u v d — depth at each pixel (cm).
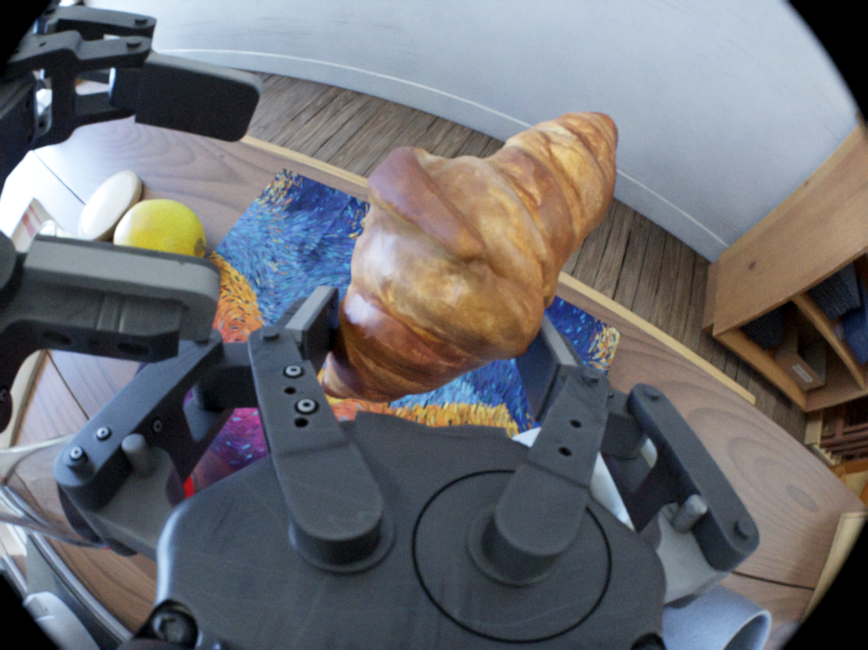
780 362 90.4
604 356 25.4
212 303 5.4
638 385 8.8
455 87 120.4
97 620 12.9
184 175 31.1
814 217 54.0
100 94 6.1
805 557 16.9
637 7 58.0
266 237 28.3
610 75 83.6
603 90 89.9
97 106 6.0
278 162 31.3
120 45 5.0
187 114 7.7
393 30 105.9
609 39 72.7
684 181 99.0
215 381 8.2
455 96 124.1
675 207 109.9
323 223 28.7
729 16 41.0
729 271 99.4
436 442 6.4
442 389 24.5
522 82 104.3
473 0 82.2
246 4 110.1
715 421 23.5
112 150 33.8
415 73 122.1
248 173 30.8
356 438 6.2
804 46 28.5
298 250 27.9
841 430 70.3
